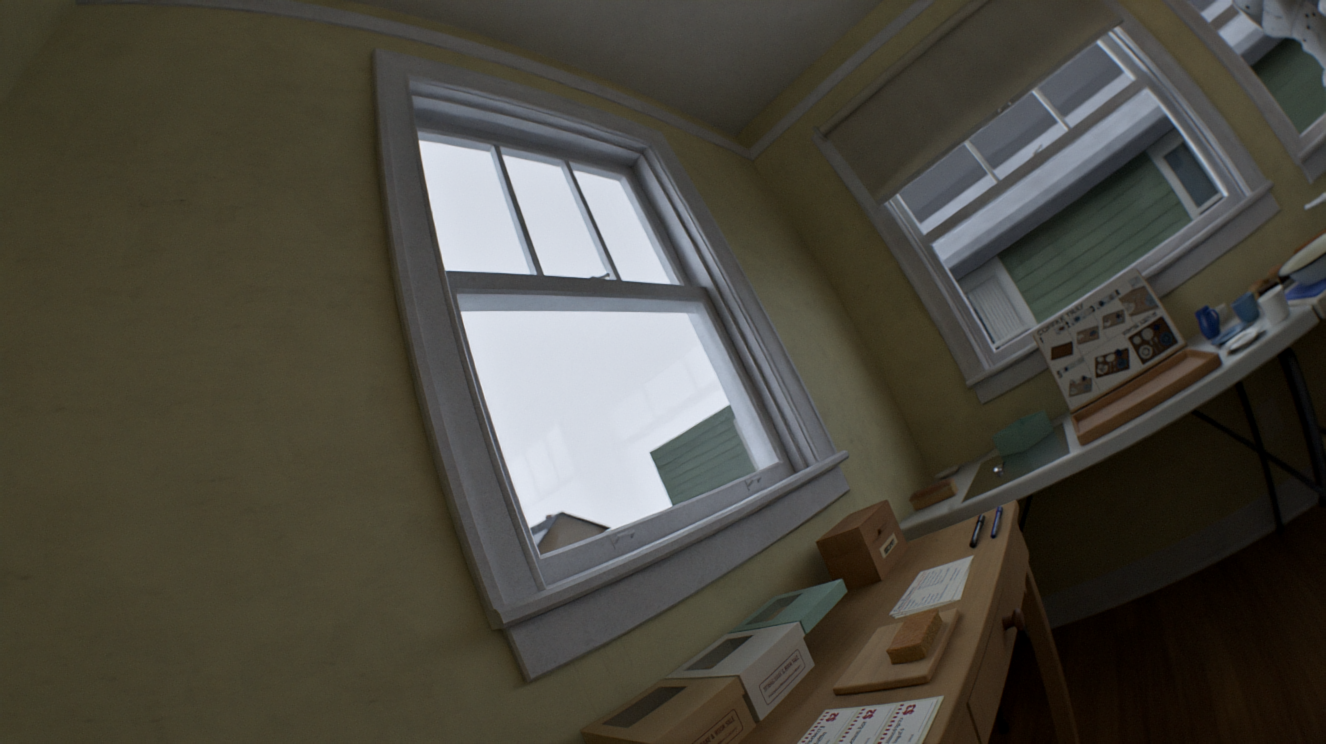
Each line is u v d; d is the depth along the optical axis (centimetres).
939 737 28.7
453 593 49.7
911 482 145.0
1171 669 64.1
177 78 48.8
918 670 39.8
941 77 138.2
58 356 27.6
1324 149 42.9
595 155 136.9
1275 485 68.5
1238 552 75.2
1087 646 100.1
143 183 41.2
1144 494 104.8
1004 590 52.8
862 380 156.4
